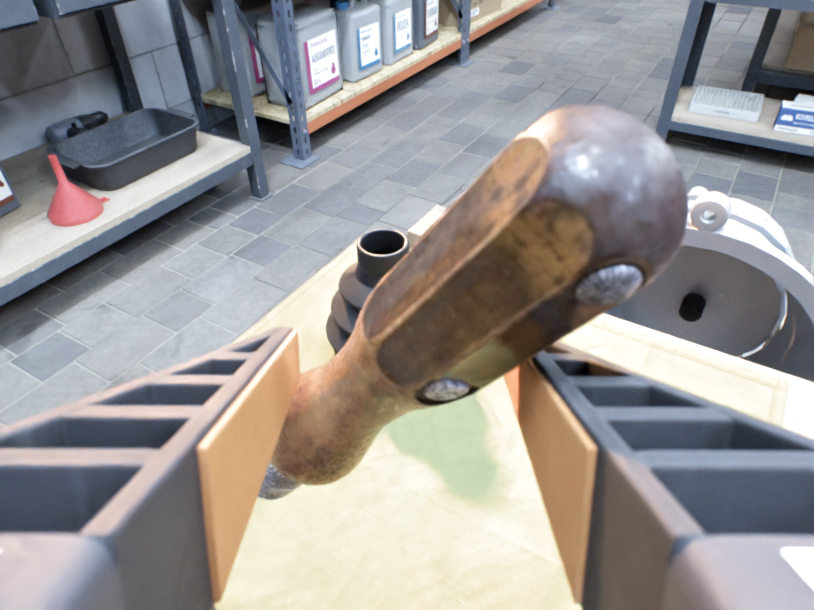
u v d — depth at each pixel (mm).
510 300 80
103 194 1510
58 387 1238
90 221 1408
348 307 381
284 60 1842
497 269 79
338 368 117
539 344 88
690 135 2173
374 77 2297
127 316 1413
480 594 286
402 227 1708
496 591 287
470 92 2548
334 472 135
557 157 70
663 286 660
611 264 72
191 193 1595
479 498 327
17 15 1108
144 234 1695
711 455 64
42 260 1299
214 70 2232
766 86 2551
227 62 1588
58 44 1729
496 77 2694
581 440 71
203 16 2117
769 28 2075
